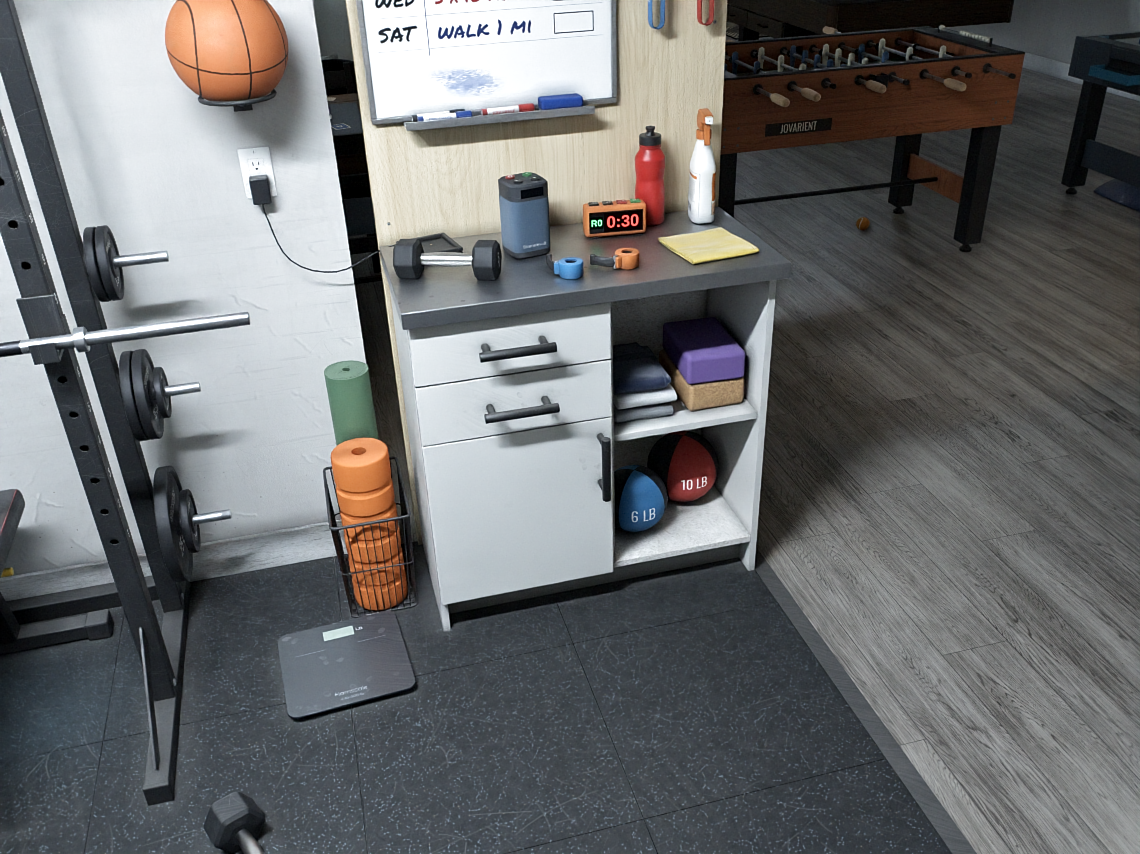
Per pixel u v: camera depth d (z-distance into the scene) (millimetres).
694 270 2273
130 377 2265
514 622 2633
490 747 2274
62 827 2120
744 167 6148
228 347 2540
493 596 2680
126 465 2402
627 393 2492
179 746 2302
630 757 2238
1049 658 2476
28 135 2011
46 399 2483
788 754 2232
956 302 4329
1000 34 8618
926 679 2427
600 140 2492
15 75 1955
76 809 2159
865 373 3792
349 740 2303
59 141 2215
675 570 2800
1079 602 2650
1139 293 4356
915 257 4792
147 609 2233
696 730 2299
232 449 2677
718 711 2347
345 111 4371
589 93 2417
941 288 4464
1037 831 2054
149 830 2107
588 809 2121
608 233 2465
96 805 2166
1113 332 4033
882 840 2036
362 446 2527
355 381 2503
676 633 2580
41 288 1846
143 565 2758
